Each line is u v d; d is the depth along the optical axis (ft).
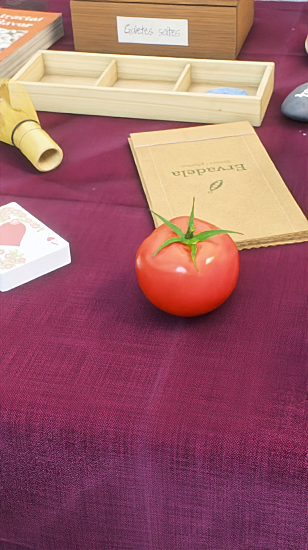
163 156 2.672
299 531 1.806
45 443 1.840
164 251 1.927
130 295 2.128
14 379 1.893
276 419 1.761
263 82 2.914
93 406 1.818
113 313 2.071
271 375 1.869
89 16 3.388
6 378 1.897
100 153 2.761
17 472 1.916
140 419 1.787
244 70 3.070
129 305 2.094
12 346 1.986
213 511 1.832
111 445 1.799
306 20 3.671
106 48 3.445
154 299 1.969
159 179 2.552
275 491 1.755
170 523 1.883
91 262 2.254
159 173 2.582
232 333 1.991
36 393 1.855
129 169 2.665
